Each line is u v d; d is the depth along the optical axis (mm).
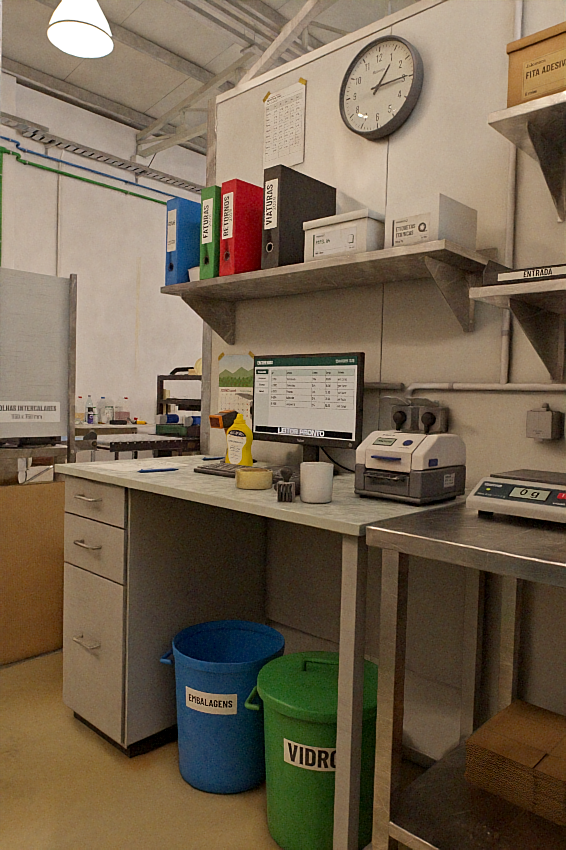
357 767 1349
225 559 2189
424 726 1956
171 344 8453
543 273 1328
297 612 2238
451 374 1879
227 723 1771
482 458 1815
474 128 1819
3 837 1596
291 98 2301
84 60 6571
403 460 1514
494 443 1790
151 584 1963
